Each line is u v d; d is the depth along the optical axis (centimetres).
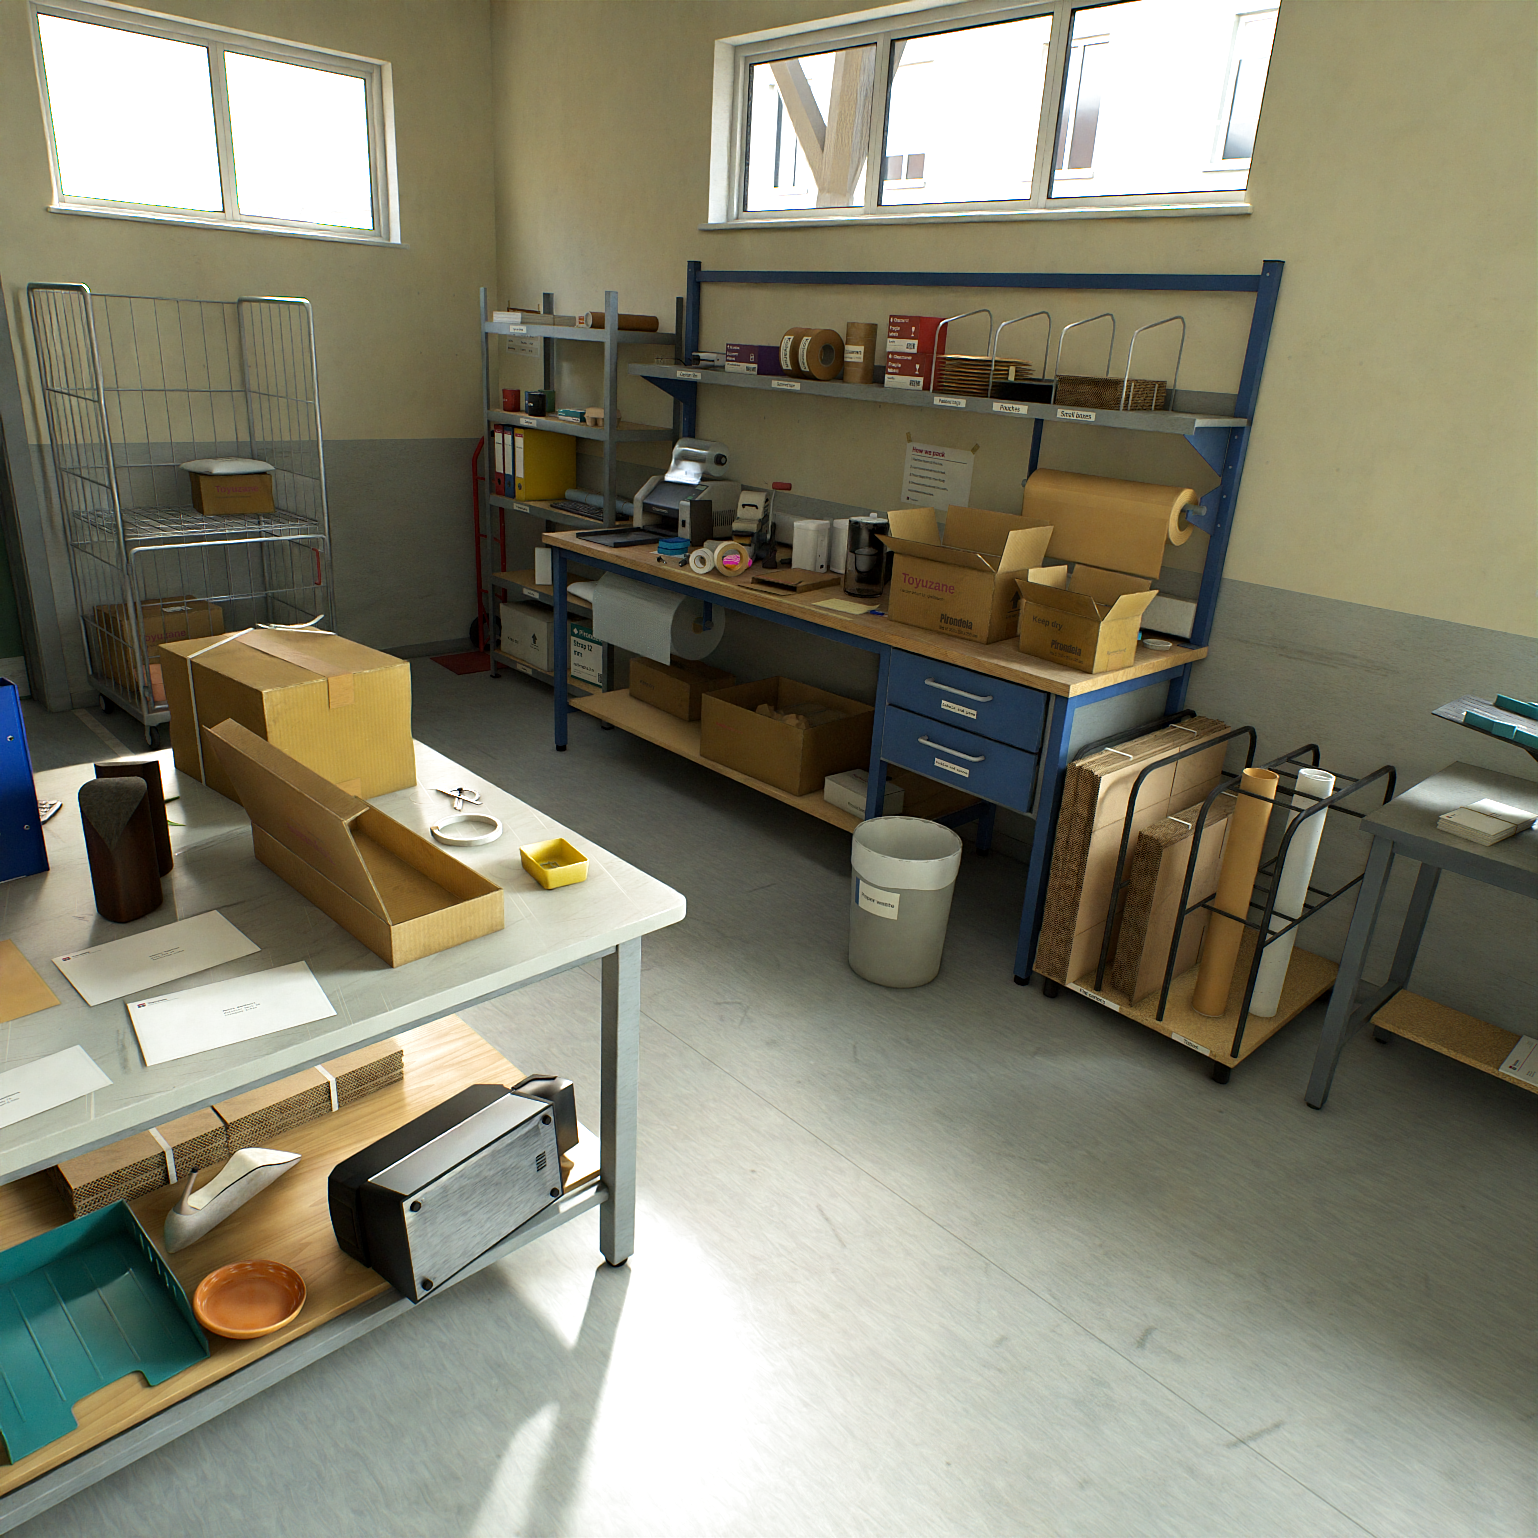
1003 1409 192.7
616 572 422.4
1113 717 319.4
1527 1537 176.9
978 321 370.2
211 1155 205.6
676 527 460.9
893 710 332.6
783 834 410.3
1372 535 297.5
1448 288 274.1
